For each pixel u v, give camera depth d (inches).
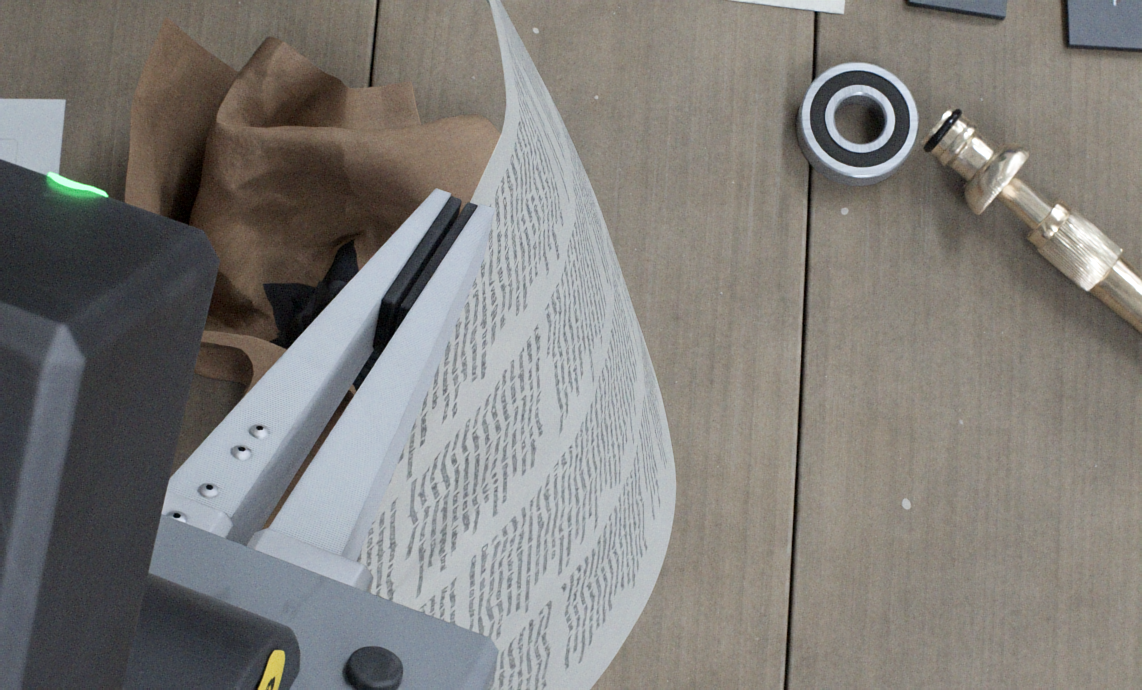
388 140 29.01
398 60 31.45
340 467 10.43
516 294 14.79
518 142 14.16
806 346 30.66
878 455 30.34
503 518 16.59
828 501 30.22
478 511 16.06
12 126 31.23
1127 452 30.35
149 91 28.86
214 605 7.97
